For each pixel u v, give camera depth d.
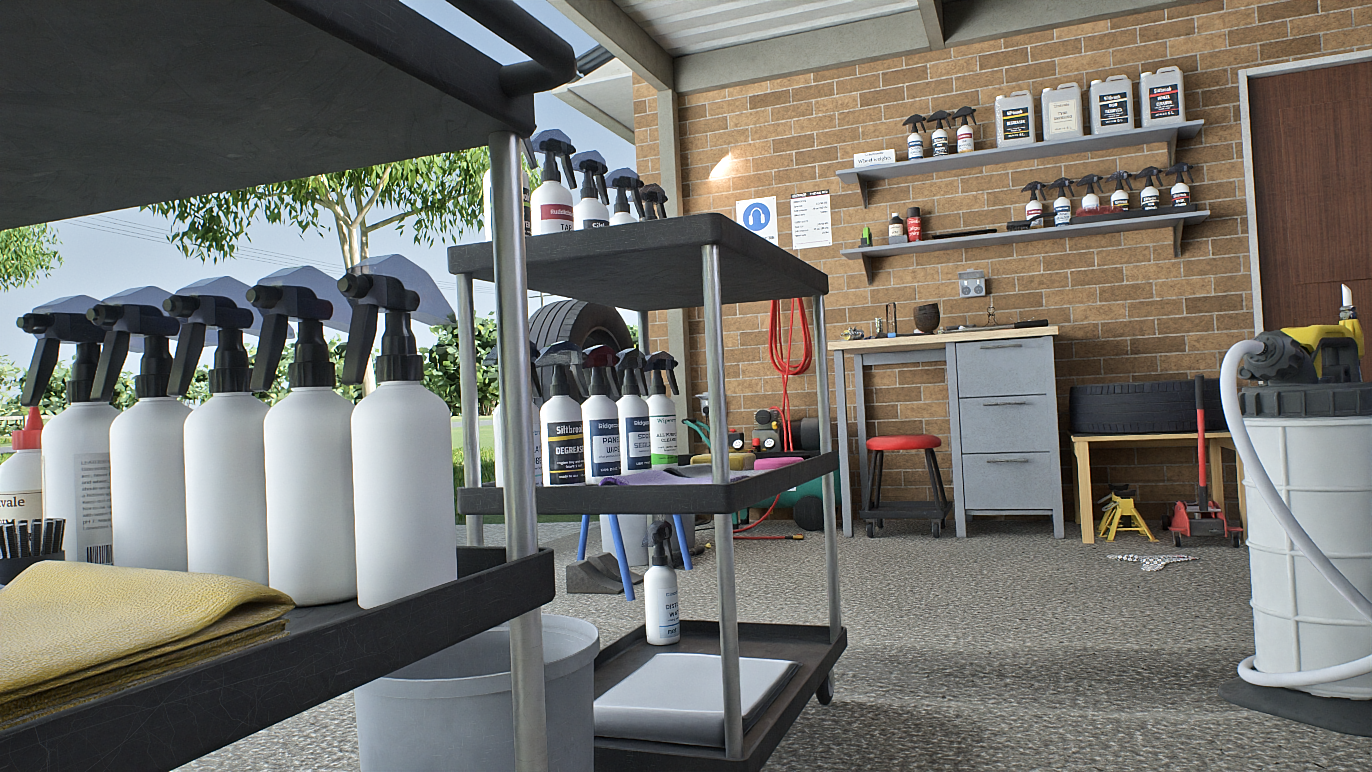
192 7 0.467
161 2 0.460
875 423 4.600
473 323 1.376
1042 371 3.787
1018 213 4.361
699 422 4.770
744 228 1.322
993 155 4.233
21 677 0.384
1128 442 4.101
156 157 0.719
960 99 4.463
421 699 0.944
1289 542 1.678
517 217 0.696
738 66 4.797
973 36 4.367
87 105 0.599
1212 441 3.965
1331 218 3.938
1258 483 1.555
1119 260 4.200
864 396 4.578
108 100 0.591
